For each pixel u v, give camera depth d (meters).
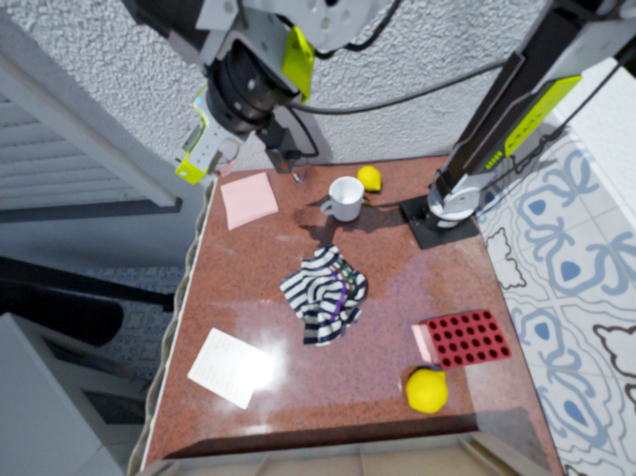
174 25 0.136
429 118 0.498
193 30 0.137
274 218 0.571
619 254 0.247
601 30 0.169
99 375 0.961
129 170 0.620
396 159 0.606
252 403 0.402
